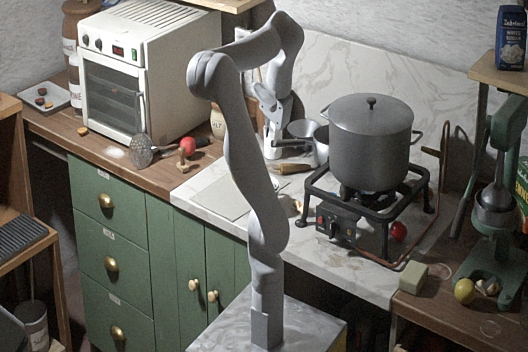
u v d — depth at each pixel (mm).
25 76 3393
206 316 2626
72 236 3816
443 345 2097
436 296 2005
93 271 3081
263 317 2015
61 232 3751
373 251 2205
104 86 3027
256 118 3009
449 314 1937
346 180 2218
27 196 3118
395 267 2111
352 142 2162
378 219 2128
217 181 2596
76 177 2981
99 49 2792
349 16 2603
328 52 2679
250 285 2292
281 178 2591
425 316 1949
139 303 2904
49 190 3637
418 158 2526
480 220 1908
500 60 2088
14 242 2980
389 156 2153
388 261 2146
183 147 2651
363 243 2243
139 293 2885
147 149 2723
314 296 2570
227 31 3030
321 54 2703
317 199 2470
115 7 2991
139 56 2641
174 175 2656
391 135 2131
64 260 3802
